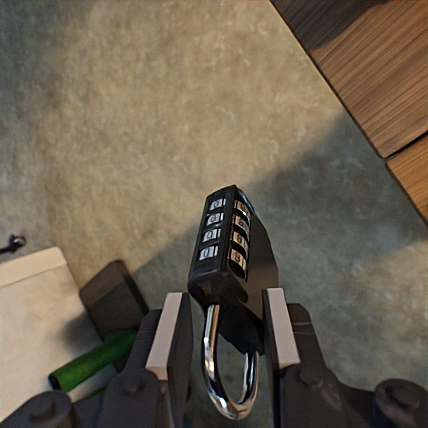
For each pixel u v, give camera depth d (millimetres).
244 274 131
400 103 166
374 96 172
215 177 1210
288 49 980
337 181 977
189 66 1179
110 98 1428
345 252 1004
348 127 932
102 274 1642
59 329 1709
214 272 121
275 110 1038
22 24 1669
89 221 1680
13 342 1570
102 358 1382
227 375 1366
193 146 1237
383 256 947
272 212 1111
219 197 156
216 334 113
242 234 144
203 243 136
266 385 1266
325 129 967
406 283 928
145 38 1262
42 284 1760
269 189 1101
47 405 82
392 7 160
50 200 1840
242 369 1316
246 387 122
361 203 952
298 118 1003
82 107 1540
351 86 177
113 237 1599
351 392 88
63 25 1502
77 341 1732
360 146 924
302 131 1004
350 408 84
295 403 80
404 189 173
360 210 957
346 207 977
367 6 166
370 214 944
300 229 1069
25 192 1972
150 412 80
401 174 172
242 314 124
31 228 2015
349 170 952
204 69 1148
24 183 1958
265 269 154
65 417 80
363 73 173
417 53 159
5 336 1563
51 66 1607
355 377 1063
